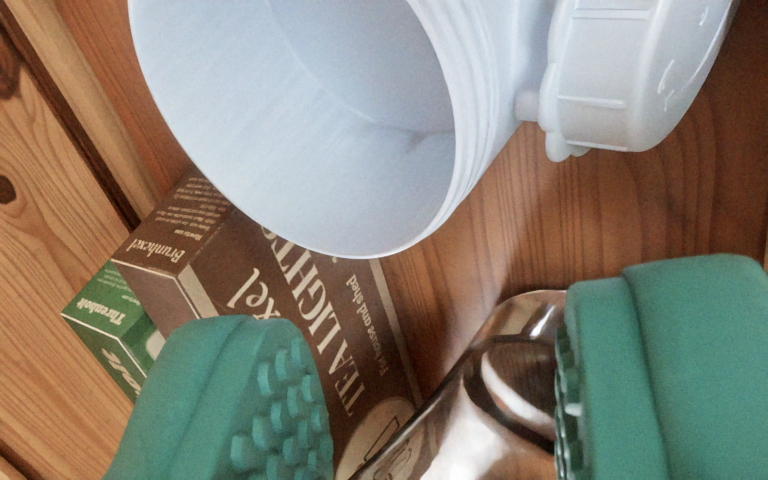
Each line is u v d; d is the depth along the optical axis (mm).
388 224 166
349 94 188
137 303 270
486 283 233
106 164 346
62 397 371
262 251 221
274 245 223
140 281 225
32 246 328
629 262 188
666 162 159
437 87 167
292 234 182
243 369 52
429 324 274
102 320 275
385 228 166
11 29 304
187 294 209
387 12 160
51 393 365
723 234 164
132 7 151
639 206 173
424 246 240
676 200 165
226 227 208
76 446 389
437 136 177
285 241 226
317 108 191
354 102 189
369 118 190
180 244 211
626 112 109
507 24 114
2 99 295
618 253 188
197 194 223
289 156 189
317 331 254
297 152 189
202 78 178
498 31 113
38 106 306
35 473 398
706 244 169
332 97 192
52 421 372
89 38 278
